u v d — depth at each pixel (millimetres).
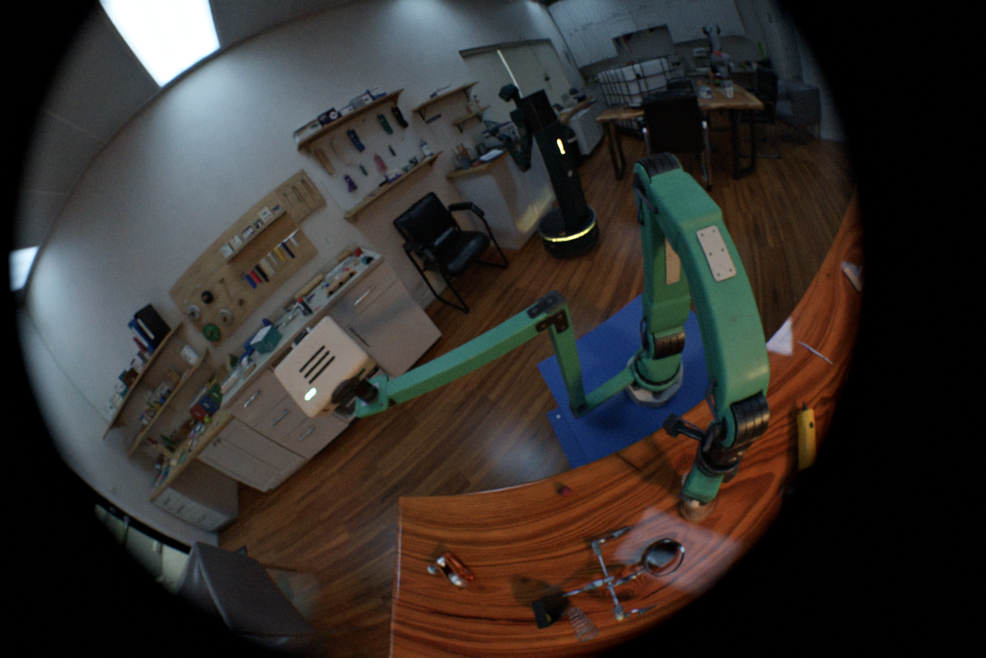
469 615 126
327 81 1615
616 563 122
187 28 577
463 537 295
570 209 1648
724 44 1259
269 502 1092
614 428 433
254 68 1253
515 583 170
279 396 1202
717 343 130
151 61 527
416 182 2205
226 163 1309
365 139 1873
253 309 1532
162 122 912
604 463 301
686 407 339
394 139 2012
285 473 1227
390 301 1576
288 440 1227
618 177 2297
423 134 2176
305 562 621
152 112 828
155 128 884
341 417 1468
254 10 896
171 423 1034
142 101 702
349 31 1596
